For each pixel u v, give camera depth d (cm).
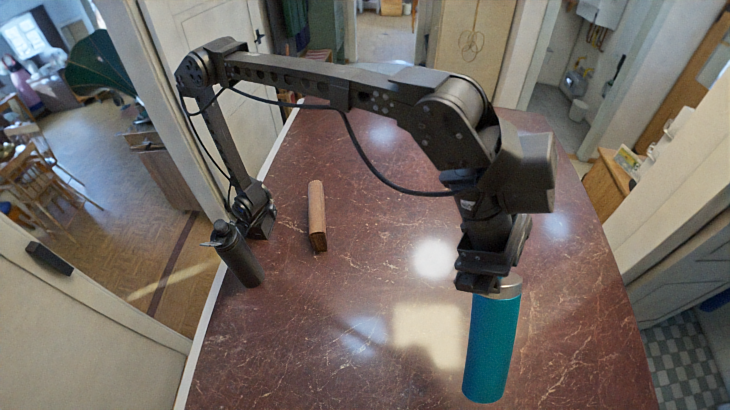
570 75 295.3
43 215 202.3
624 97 178.8
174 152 133.2
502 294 34.5
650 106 177.5
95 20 295.3
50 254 53.9
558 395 51.9
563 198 91.6
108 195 217.6
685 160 52.8
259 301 69.7
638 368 52.3
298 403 54.1
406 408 53.6
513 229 30.4
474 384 37.5
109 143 278.2
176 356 120.5
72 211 205.2
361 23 519.0
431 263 76.7
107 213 202.8
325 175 98.2
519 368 57.4
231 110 149.9
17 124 256.7
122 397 80.4
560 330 62.3
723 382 101.2
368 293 71.5
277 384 56.6
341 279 74.0
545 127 120.9
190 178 149.4
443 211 88.0
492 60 194.2
